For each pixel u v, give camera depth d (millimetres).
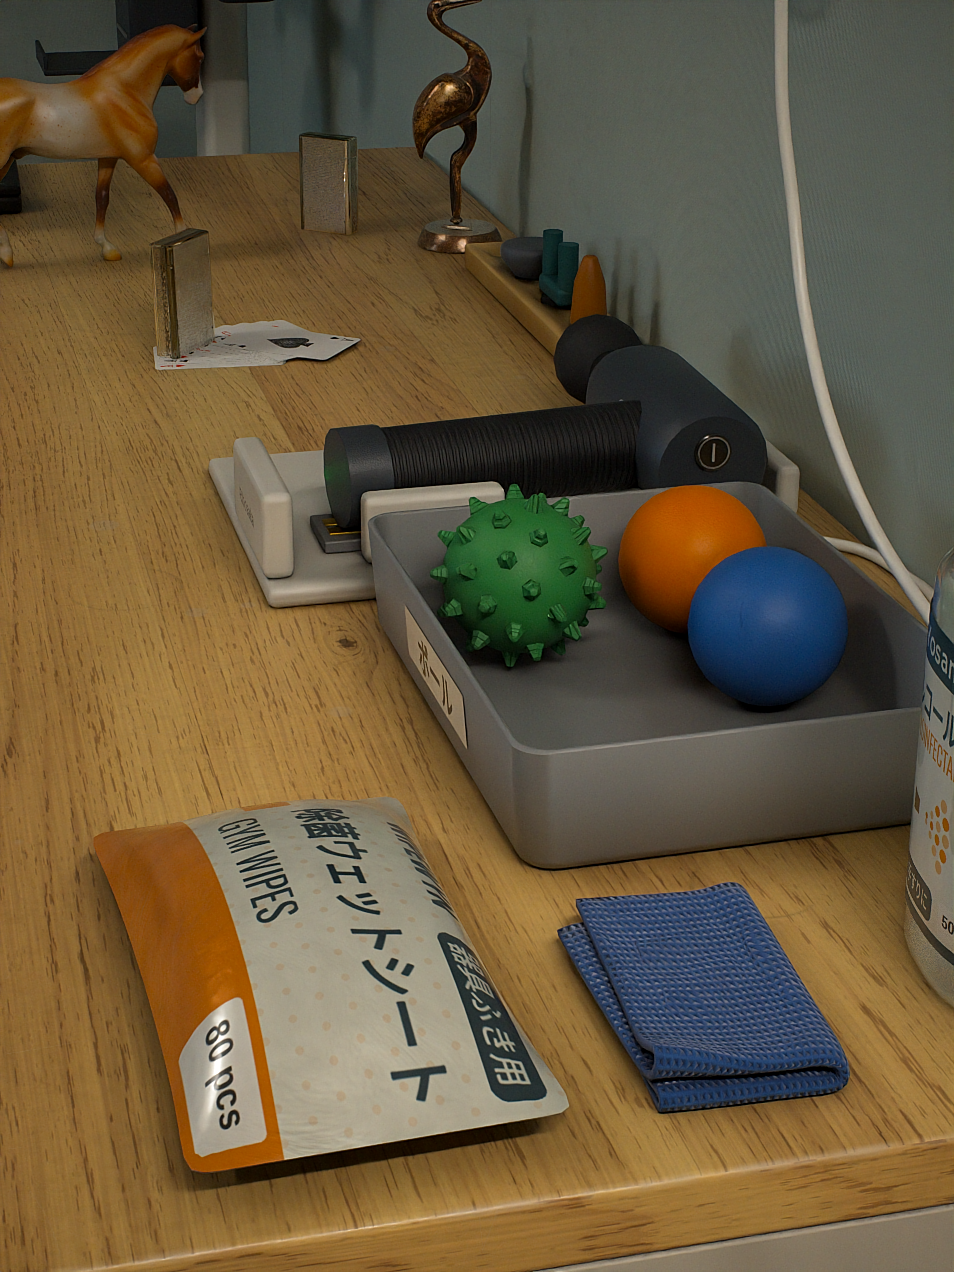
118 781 867
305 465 1167
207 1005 663
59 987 735
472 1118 643
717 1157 655
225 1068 645
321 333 1413
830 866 810
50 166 1865
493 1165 651
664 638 986
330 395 1308
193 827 753
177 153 2900
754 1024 694
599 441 1080
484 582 920
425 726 912
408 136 1992
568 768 783
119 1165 650
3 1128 666
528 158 1627
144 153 1539
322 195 1653
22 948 757
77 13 2806
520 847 803
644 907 756
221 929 683
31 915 776
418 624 908
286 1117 635
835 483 1139
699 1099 672
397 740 901
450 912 709
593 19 1451
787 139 944
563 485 1082
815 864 812
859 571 931
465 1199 637
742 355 1248
